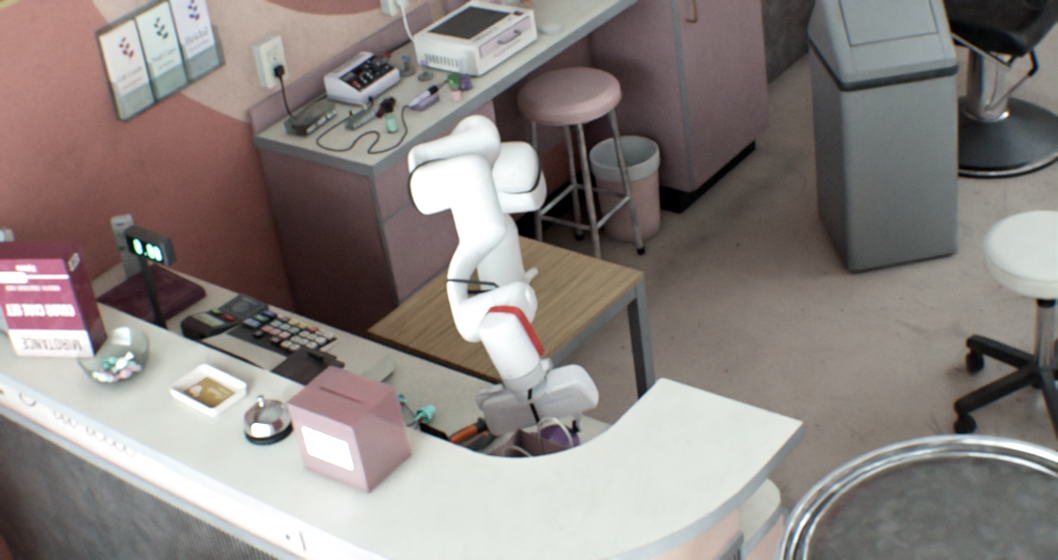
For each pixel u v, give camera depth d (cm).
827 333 443.4
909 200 455.6
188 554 296.4
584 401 275.0
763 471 233.5
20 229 347.4
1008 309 440.9
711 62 491.5
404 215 390.8
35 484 329.4
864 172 449.1
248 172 402.4
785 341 442.8
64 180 354.8
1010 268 370.8
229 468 249.0
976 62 508.5
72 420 298.6
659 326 457.4
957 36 482.9
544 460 241.3
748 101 515.7
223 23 383.7
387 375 318.1
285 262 419.1
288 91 404.0
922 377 420.0
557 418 277.6
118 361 274.1
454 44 409.2
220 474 248.0
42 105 344.7
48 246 275.8
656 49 481.7
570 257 351.9
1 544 360.8
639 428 245.0
